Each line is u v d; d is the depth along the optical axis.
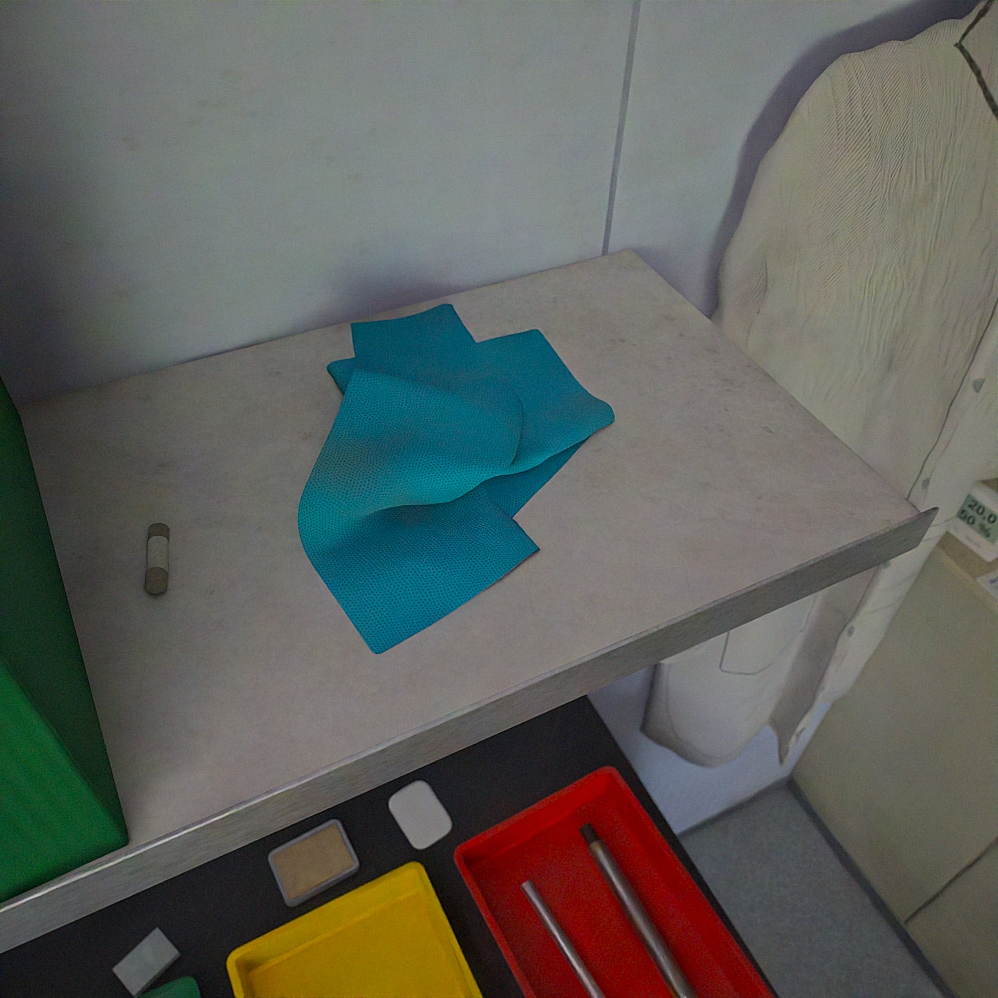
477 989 0.798
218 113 0.458
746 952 0.872
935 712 1.448
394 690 0.388
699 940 0.875
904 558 1.039
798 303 0.677
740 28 0.569
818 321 0.688
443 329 0.559
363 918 0.880
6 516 0.337
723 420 0.519
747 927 1.742
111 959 0.852
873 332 0.708
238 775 0.359
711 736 1.162
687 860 0.933
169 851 0.337
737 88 0.600
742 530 0.459
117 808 0.338
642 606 0.424
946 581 1.337
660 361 0.556
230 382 0.531
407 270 0.578
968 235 0.696
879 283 0.671
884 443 0.860
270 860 0.908
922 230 0.673
